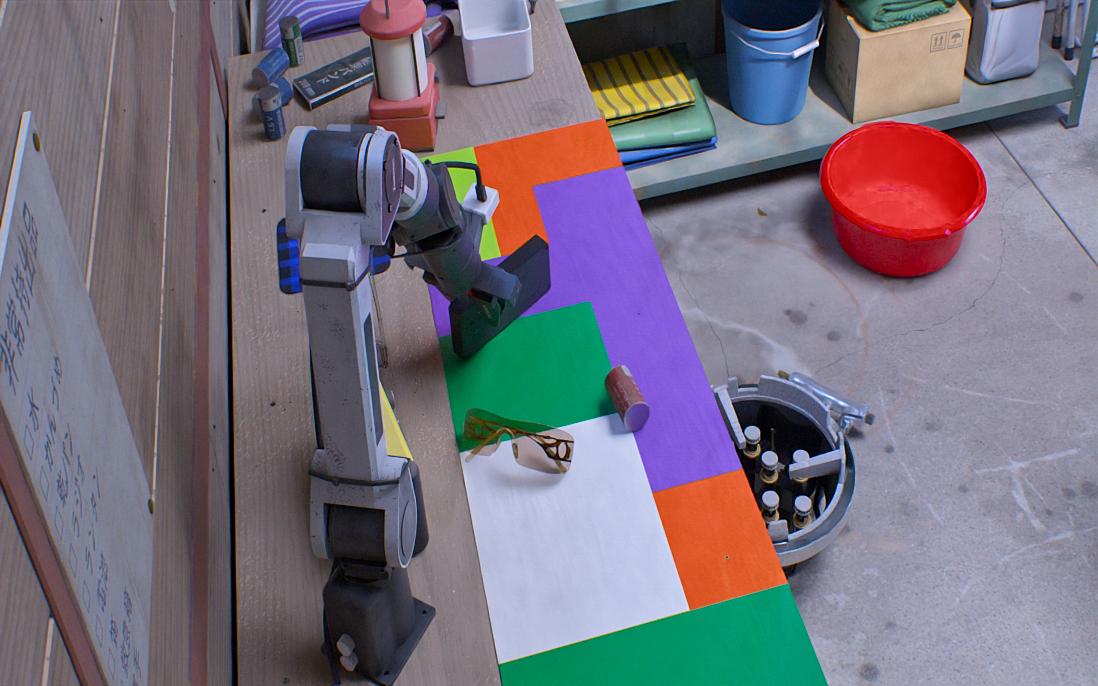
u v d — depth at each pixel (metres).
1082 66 3.123
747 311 2.821
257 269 1.671
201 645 1.100
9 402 0.658
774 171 3.175
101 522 0.809
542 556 1.310
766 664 1.203
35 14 0.863
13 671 0.619
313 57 2.038
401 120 1.804
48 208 0.795
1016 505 2.395
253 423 1.473
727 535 1.313
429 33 1.999
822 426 2.332
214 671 1.159
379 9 1.745
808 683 1.186
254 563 1.330
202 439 1.269
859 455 2.507
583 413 1.448
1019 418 2.547
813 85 3.239
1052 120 3.248
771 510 2.259
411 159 1.233
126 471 0.901
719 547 1.303
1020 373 2.634
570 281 1.610
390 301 1.608
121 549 0.851
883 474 2.469
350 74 1.967
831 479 2.297
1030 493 2.413
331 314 1.063
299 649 1.251
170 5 1.523
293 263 1.671
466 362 1.519
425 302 1.602
